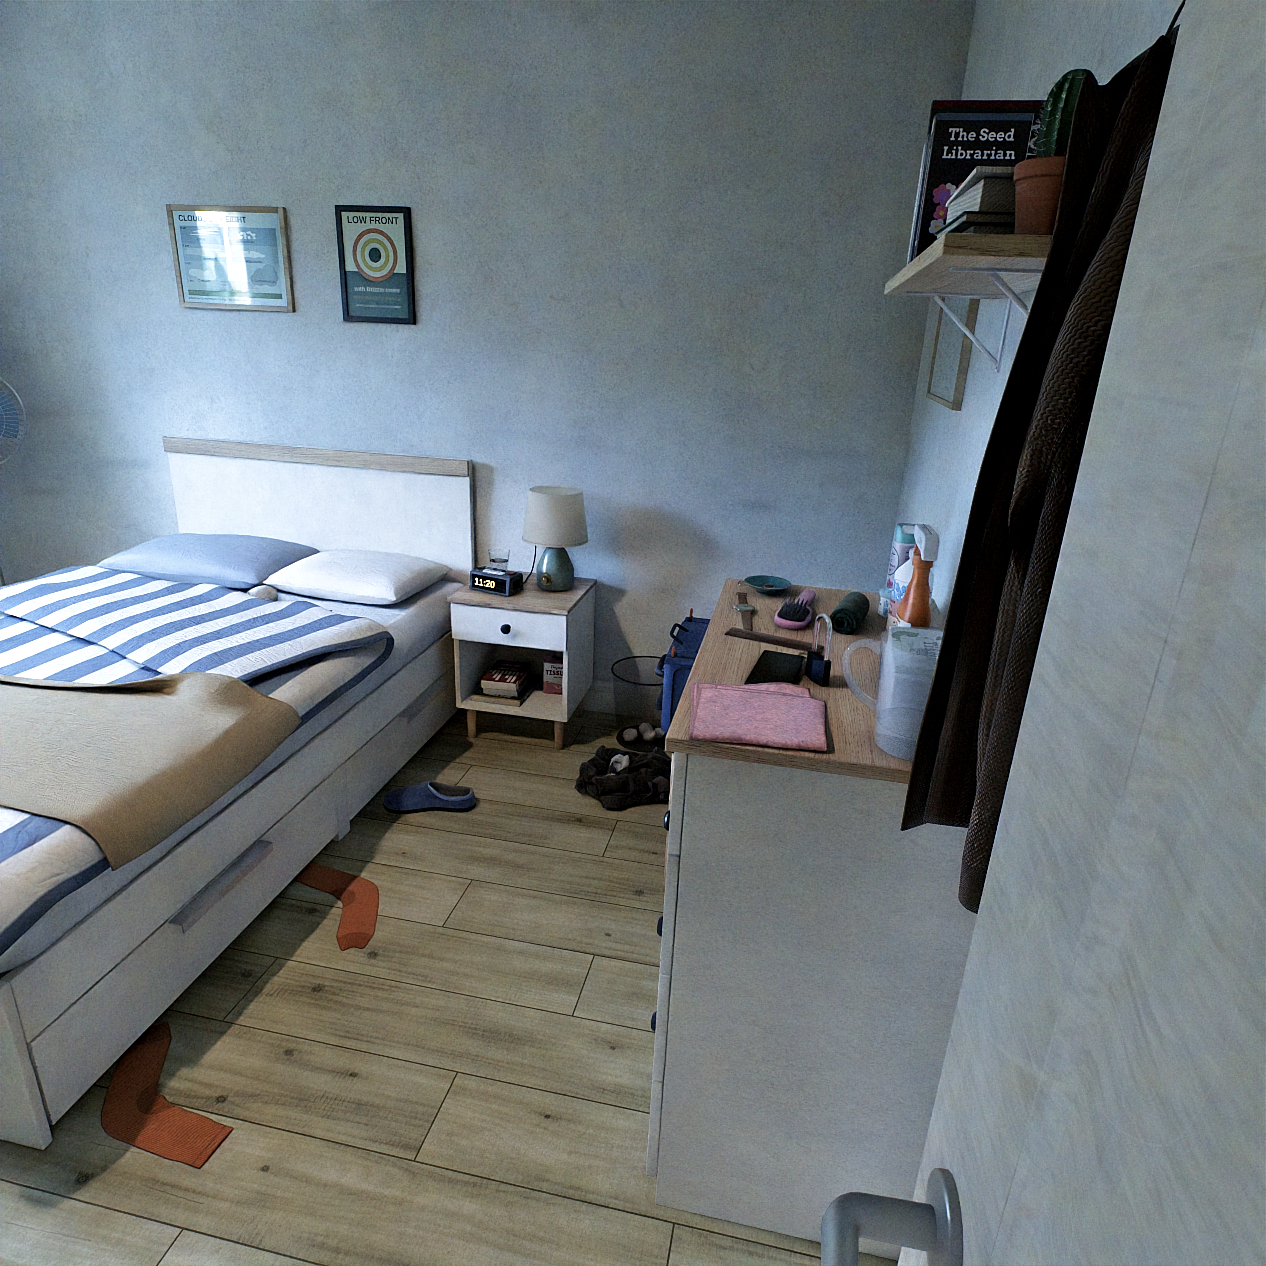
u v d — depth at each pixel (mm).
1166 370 264
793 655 1374
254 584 2762
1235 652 221
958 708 827
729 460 2804
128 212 2940
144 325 3071
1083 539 318
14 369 3244
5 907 1295
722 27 2397
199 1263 1282
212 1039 1678
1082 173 680
